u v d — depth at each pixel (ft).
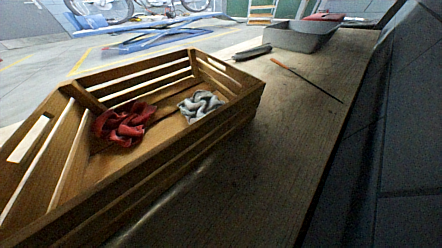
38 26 7.485
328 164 1.163
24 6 6.859
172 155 0.487
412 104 0.790
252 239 0.517
